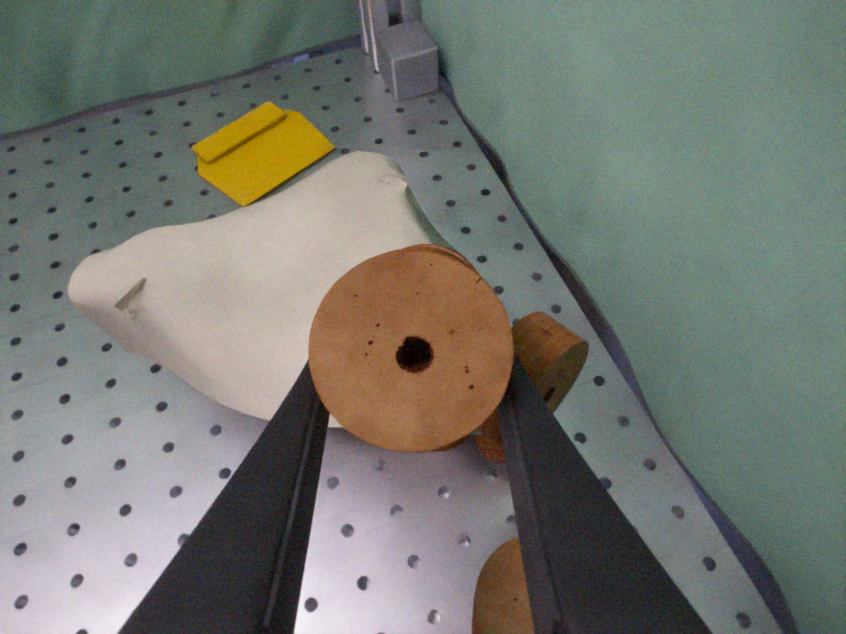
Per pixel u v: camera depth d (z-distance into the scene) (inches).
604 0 9.41
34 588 11.09
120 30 16.50
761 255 7.81
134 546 11.41
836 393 7.51
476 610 7.45
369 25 17.33
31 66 16.37
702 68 8.08
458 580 10.87
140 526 11.60
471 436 12.28
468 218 15.33
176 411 12.84
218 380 10.49
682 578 10.74
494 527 11.33
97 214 15.91
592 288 13.58
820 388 7.71
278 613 3.68
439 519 11.44
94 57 16.88
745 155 7.72
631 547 3.93
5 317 14.29
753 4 6.96
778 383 8.35
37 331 14.05
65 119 17.86
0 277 14.93
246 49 18.15
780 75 6.84
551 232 14.30
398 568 11.02
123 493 11.95
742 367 8.92
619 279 12.23
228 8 17.01
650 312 11.37
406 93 17.63
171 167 16.73
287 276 10.76
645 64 9.18
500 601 7.50
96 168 16.83
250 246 10.85
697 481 11.46
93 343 13.82
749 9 7.04
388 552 11.17
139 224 15.67
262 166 16.48
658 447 12.01
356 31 19.25
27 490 12.06
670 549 11.00
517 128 14.15
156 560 11.26
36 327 14.11
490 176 16.07
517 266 14.48
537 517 4.19
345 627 10.54
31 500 11.95
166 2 16.27
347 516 11.54
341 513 11.58
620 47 9.55
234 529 4.05
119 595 10.97
